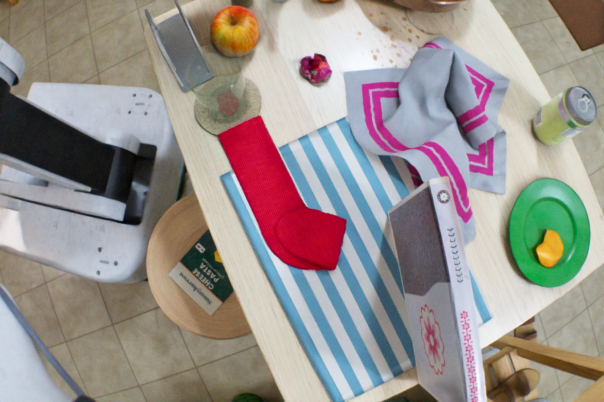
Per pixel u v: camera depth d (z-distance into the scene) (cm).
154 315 125.1
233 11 55.0
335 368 52.2
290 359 52.7
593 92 139.3
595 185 131.8
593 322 122.1
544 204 55.6
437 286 38.8
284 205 55.9
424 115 57.7
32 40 145.9
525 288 53.9
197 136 58.4
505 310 53.4
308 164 57.3
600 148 134.7
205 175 57.3
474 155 57.1
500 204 56.2
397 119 56.1
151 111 97.5
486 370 99.7
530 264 53.4
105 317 124.8
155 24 59.8
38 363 18.0
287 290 54.2
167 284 82.1
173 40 61.0
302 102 59.1
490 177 56.7
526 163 57.4
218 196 56.7
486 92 59.4
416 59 57.5
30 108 57.6
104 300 125.9
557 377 118.7
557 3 147.1
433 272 39.5
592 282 125.0
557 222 55.1
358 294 54.0
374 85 59.4
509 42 61.3
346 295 54.0
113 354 122.4
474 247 55.1
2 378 14.7
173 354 122.8
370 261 54.8
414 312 49.5
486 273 54.4
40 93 99.5
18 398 14.4
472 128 55.5
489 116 57.6
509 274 54.3
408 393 119.9
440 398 41.6
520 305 53.4
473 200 56.4
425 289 43.2
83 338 123.3
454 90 55.7
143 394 120.0
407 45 60.9
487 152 57.5
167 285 82.1
